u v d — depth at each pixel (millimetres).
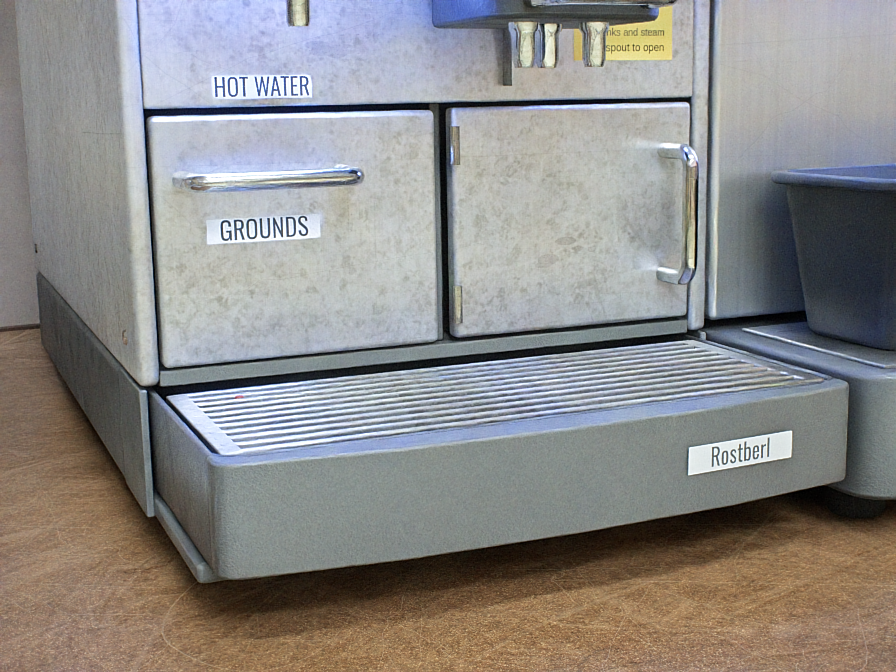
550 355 707
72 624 568
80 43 710
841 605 573
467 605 581
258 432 564
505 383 646
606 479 566
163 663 527
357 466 523
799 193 709
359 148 652
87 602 593
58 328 955
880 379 635
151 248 623
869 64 769
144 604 589
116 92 611
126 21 598
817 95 757
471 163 677
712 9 725
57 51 810
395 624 562
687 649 531
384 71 652
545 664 520
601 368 680
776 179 714
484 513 546
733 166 742
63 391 1028
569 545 656
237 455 520
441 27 639
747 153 745
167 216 620
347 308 663
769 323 777
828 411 621
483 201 683
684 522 687
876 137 779
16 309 1312
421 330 682
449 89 667
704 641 538
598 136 704
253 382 711
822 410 619
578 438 557
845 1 754
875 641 535
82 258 786
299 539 522
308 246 650
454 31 663
